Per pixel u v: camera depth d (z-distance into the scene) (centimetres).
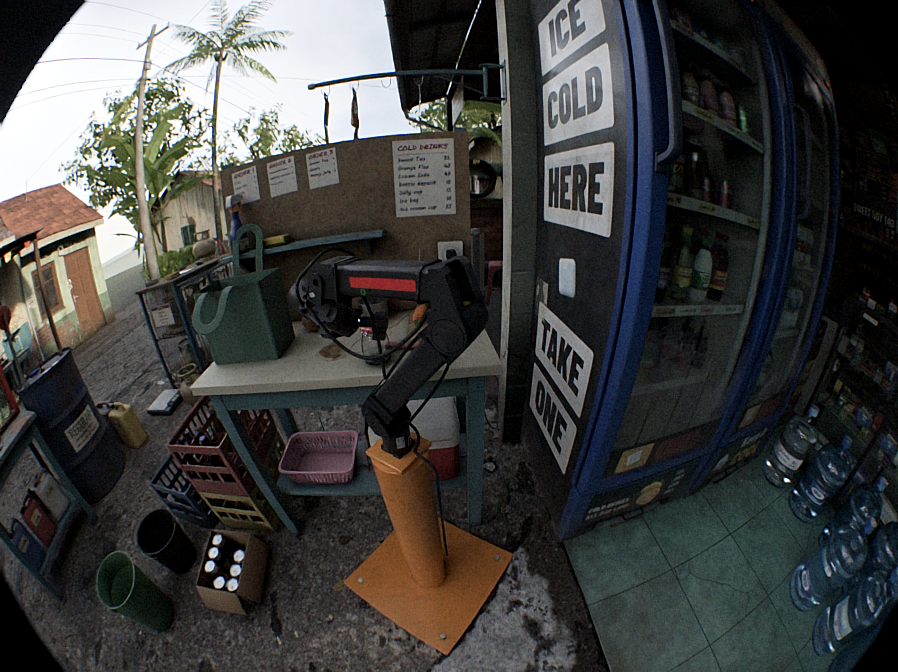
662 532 100.6
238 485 91.3
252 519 102.1
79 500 66.0
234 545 95.9
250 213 87.4
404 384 50.6
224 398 75.2
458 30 170.5
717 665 39.5
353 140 82.8
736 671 32.3
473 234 267.9
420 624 78.1
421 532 71.2
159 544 77.3
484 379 82.4
